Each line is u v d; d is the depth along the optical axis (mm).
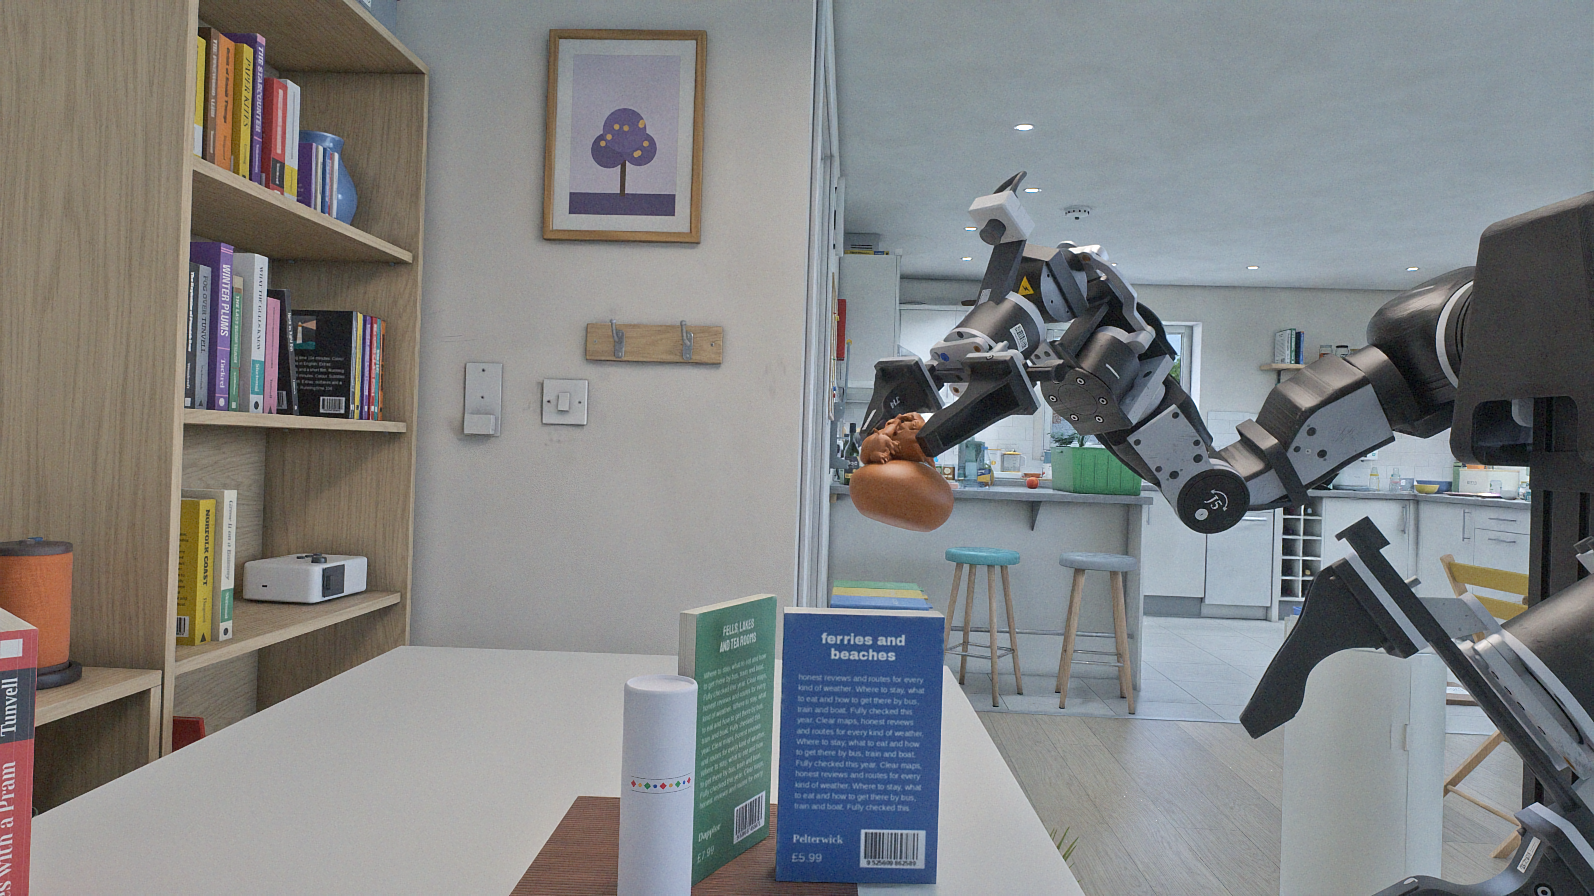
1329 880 2117
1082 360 765
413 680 1305
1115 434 800
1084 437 7579
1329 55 3203
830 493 4678
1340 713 2111
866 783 727
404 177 1882
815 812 726
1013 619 4483
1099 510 4885
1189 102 3663
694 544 1891
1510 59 3188
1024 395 664
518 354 1912
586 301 1905
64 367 1224
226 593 1396
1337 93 3527
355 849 767
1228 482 786
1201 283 7348
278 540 1890
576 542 1903
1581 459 615
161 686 1215
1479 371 668
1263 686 409
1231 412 7410
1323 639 401
